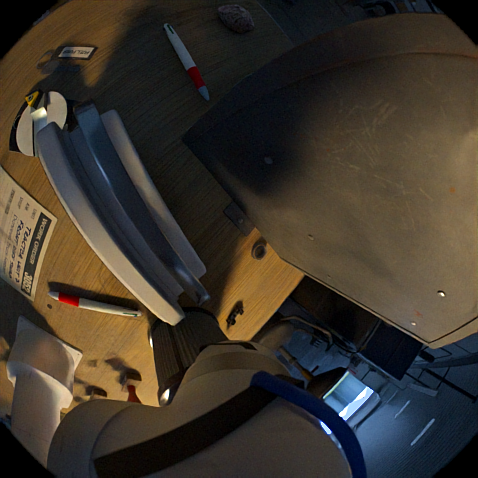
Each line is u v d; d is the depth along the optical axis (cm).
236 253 27.9
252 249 29.0
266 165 11.6
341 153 6.4
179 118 17.2
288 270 36.6
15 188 7.9
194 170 20.5
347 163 6.6
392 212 6.4
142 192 10.0
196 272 14.0
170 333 20.7
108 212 8.7
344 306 136.1
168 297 11.6
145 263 10.9
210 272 26.5
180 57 13.1
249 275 31.0
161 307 10.2
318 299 156.0
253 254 28.9
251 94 6.6
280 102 6.2
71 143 6.0
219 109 9.1
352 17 112.4
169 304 10.6
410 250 6.9
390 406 573.5
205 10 10.5
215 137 12.8
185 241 12.8
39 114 5.9
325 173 8.2
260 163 11.9
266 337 109.4
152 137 16.4
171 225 11.8
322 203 10.5
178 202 20.8
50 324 13.8
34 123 6.1
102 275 17.8
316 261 20.0
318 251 17.2
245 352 9.1
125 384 21.5
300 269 28.4
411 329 12.3
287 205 14.3
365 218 8.4
